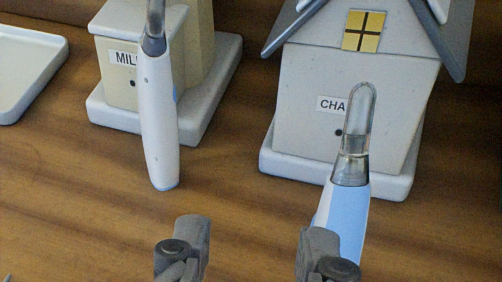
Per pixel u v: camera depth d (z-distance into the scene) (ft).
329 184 0.717
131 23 1.166
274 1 1.389
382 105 0.983
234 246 1.102
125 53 1.184
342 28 0.916
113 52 1.197
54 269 1.108
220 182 1.226
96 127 1.399
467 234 1.065
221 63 1.395
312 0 0.901
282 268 1.055
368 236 1.085
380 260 1.045
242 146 1.297
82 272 1.096
